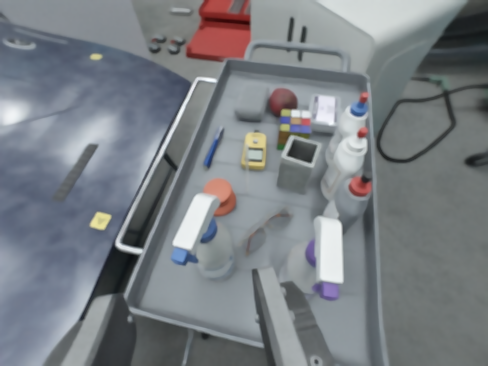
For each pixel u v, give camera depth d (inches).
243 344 45.54
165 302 18.92
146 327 47.31
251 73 32.53
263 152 24.89
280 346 2.34
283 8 47.45
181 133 72.29
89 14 56.40
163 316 18.26
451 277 50.70
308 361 2.36
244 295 19.03
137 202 21.80
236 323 18.09
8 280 21.05
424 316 47.30
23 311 20.09
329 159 24.21
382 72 40.72
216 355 44.78
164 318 16.80
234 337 16.14
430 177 62.62
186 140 70.88
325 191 22.51
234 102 30.00
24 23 49.74
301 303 2.89
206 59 89.75
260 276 3.08
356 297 18.76
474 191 60.38
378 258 18.46
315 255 12.16
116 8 60.35
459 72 82.40
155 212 59.54
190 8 108.65
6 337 19.45
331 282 10.60
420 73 83.30
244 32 94.62
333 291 10.39
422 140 68.74
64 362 2.46
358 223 21.75
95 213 24.52
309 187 23.71
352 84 30.74
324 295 10.34
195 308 18.66
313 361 2.31
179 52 92.82
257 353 44.78
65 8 52.97
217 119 28.62
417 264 51.95
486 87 69.61
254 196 23.29
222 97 30.49
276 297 2.81
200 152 26.21
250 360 44.27
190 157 24.88
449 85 79.67
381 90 45.23
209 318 18.30
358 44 37.12
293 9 45.34
